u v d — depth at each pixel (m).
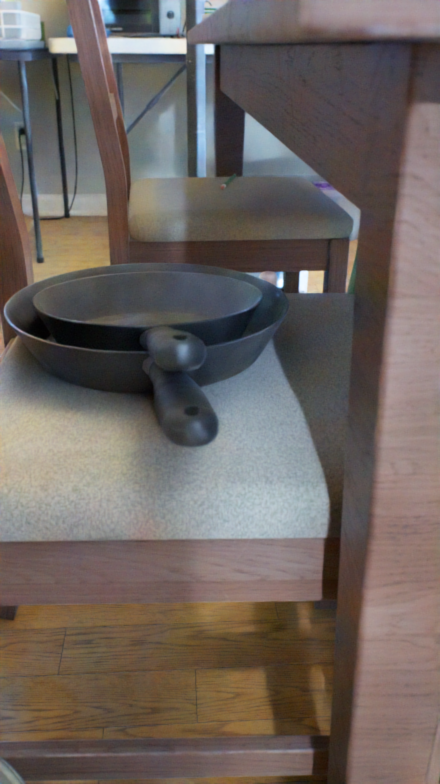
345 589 0.459
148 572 0.521
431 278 0.335
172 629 1.008
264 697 0.903
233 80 1.271
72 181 3.414
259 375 0.644
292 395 0.608
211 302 0.750
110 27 2.826
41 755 0.598
